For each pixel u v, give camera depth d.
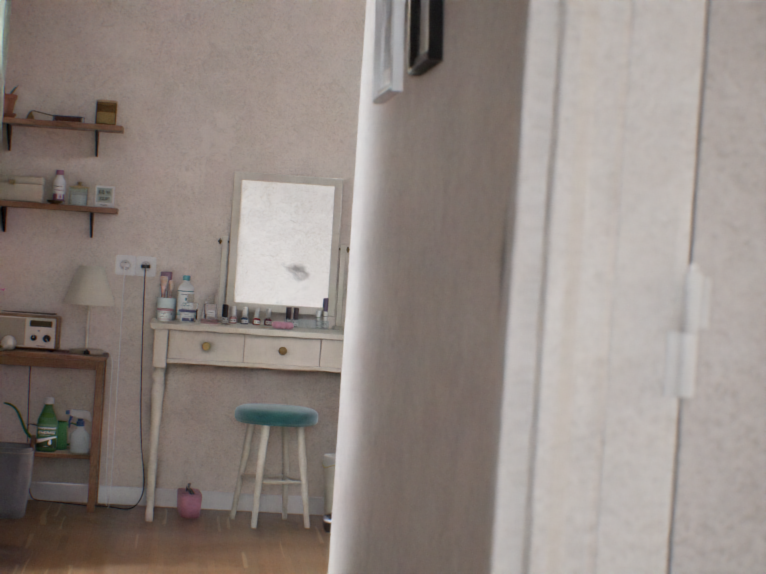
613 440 1.625
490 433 1.966
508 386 1.606
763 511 1.646
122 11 7.627
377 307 3.178
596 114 1.615
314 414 7.358
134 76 7.638
